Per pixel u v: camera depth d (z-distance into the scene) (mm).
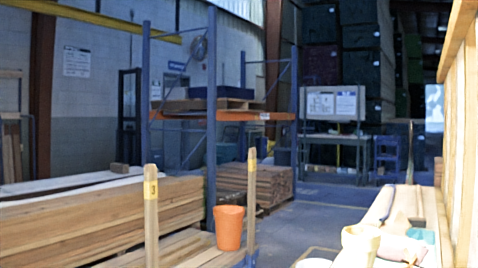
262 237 4189
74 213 2383
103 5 6723
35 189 2788
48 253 2192
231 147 9662
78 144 6335
